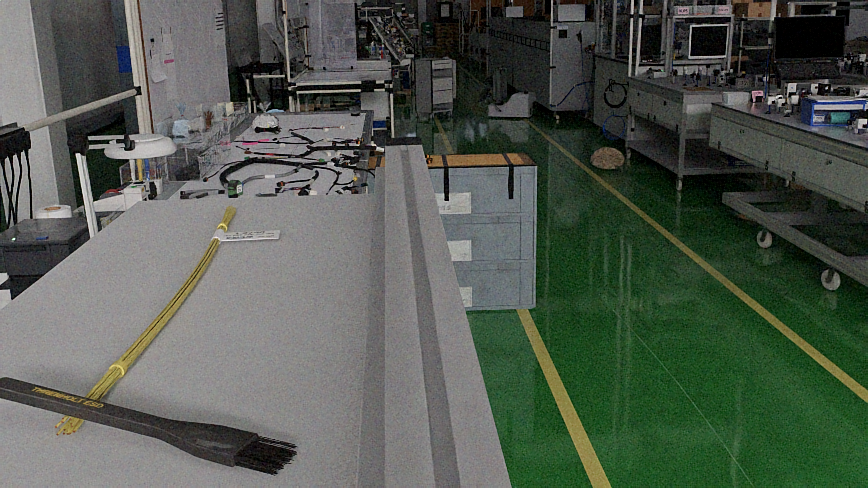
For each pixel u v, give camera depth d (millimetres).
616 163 8576
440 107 13270
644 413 3537
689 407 3581
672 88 7738
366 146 4526
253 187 3634
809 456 3179
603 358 4092
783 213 5828
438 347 386
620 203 7222
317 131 5240
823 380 3806
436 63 12681
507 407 3616
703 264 5509
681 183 7607
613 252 5816
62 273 693
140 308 608
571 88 12311
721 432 3369
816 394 3674
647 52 9198
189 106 4991
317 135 5075
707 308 4724
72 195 5833
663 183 7974
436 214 609
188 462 399
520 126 11871
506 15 16725
